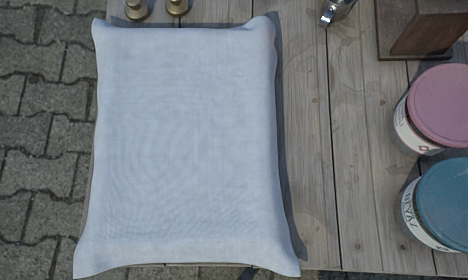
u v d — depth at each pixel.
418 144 0.604
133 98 0.638
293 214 0.629
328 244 0.616
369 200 0.637
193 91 0.642
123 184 0.596
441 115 0.567
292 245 0.615
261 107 0.630
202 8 0.741
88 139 1.444
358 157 0.657
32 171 1.409
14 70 1.523
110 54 0.657
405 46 0.671
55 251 1.335
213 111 0.632
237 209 0.585
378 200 0.637
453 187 0.538
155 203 0.588
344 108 0.683
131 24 0.730
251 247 0.573
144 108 0.633
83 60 1.537
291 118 0.677
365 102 0.686
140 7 0.720
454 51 0.714
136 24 0.730
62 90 1.500
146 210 0.585
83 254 0.573
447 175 0.542
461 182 0.540
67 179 1.401
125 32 0.669
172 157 0.609
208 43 0.664
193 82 0.647
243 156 0.610
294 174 0.648
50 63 1.532
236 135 0.619
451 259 0.612
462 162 0.548
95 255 0.569
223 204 0.588
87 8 1.604
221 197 0.591
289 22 0.732
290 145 0.663
